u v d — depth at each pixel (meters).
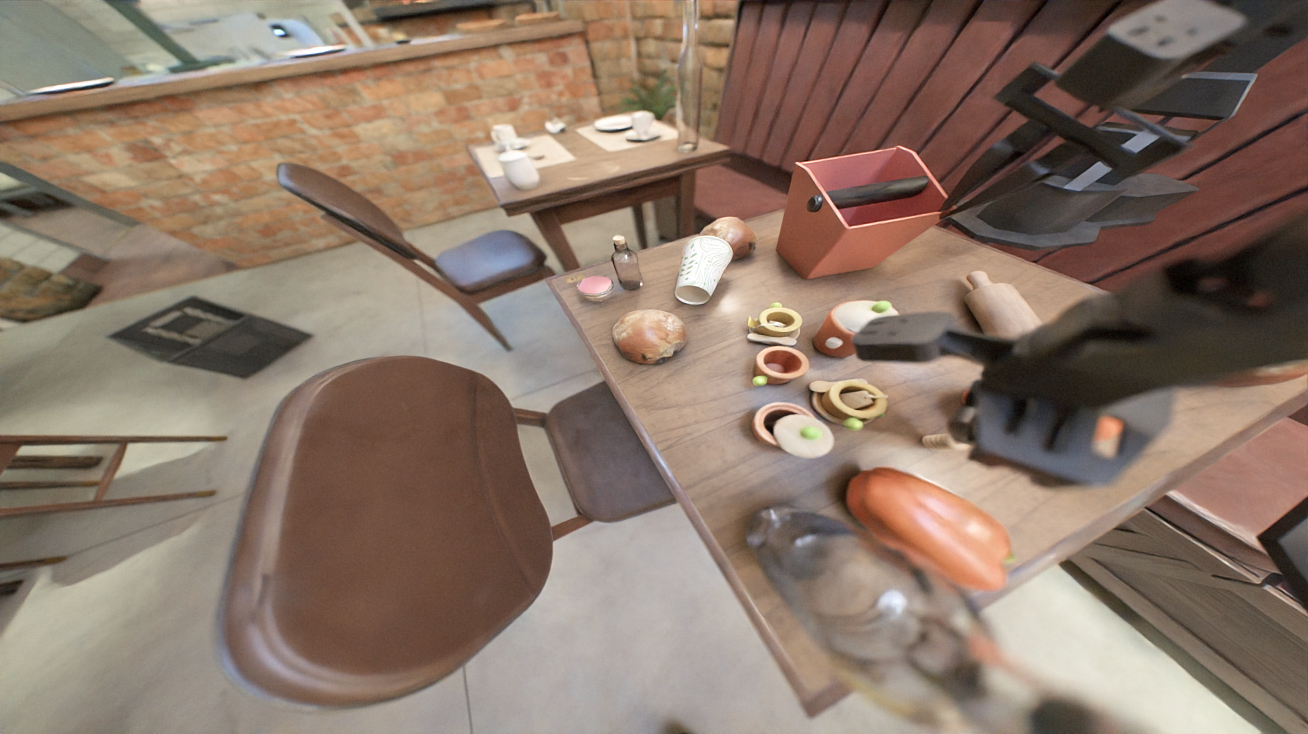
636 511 0.483
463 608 0.216
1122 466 0.118
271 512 0.185
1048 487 0.133
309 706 0.145
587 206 0.789
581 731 0.616
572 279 0.450
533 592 0.264
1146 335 0.103
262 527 0.179
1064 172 0.373
